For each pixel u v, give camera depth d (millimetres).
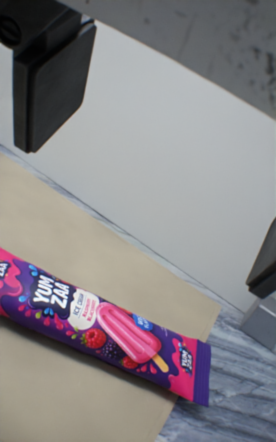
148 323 297
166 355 283
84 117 467
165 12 66
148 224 469
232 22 60
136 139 451
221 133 416
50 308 267
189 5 62
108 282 376
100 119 460
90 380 268
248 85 70
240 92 72
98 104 457
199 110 419
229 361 363
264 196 415
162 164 447
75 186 491
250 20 58
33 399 232
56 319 267
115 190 474
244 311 451
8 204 404
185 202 447
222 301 452
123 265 413
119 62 437
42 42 104
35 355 263
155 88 430
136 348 277
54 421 226
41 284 275
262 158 407
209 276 457
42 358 264
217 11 60
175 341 298
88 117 465
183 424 273
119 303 357
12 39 101
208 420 287
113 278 385
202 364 309
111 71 443
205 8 61
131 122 448
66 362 271
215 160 425
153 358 278
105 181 476
